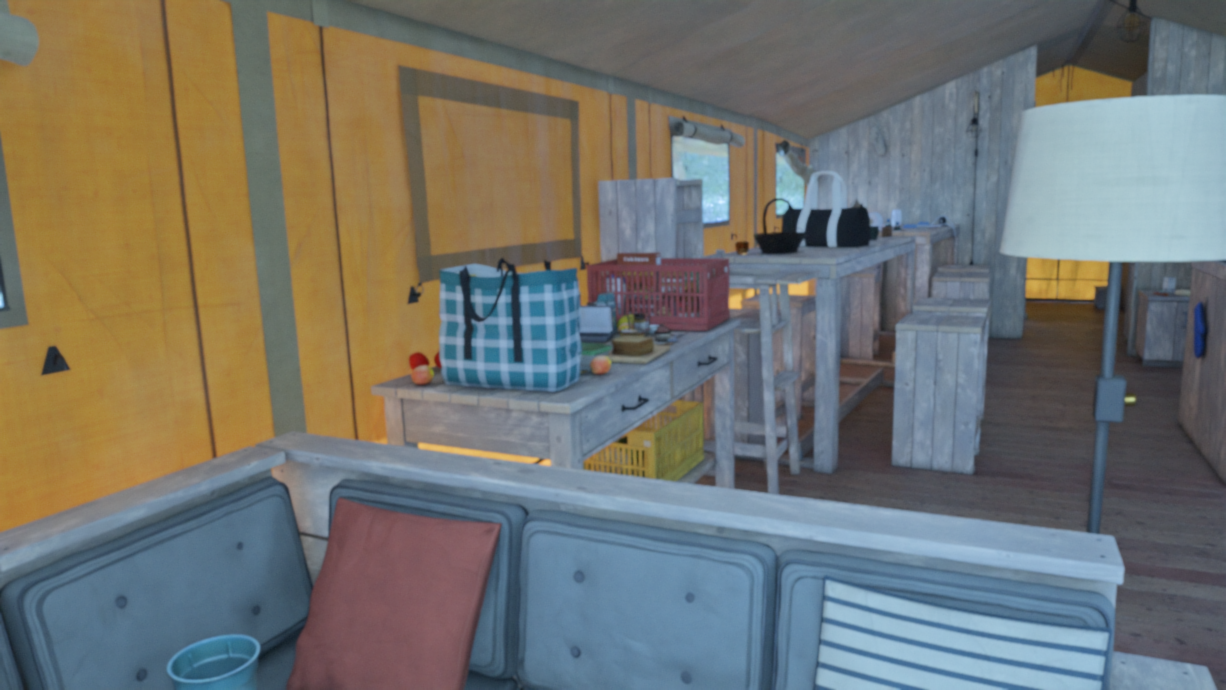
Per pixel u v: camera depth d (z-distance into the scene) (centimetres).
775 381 375.7
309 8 222.8
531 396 227.2
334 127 234.3
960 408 394.5
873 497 372.7
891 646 121.8
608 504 158.6
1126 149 122.1
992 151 733.1
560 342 228.0
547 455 226.8
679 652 147.3
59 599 141.3
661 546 150.9
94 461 174.7
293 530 189.8
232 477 180.3
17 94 156.3
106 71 172.4
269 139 213.0
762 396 435.9
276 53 213.8
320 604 164.0
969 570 135.8
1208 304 417.4
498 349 232.4
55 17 161.9
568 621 158.1
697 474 344.5
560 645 159.3
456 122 284.9
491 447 234.8
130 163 178.9
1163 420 476.5
